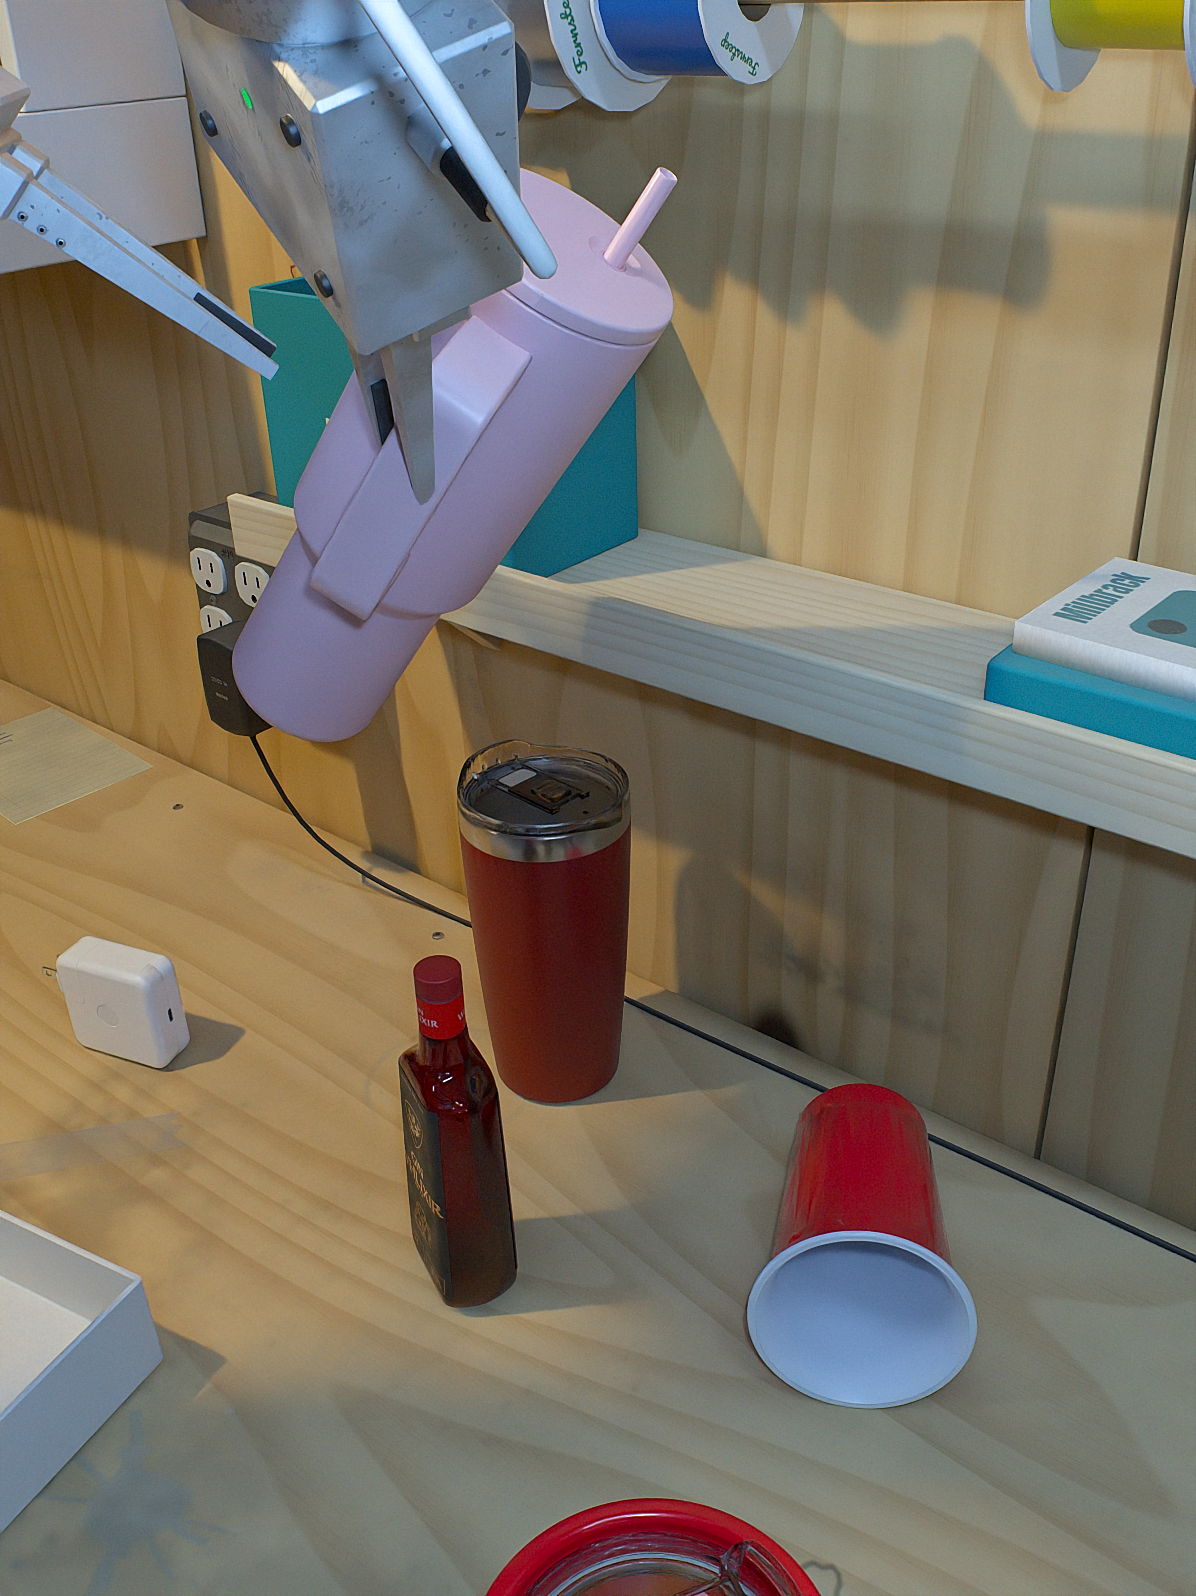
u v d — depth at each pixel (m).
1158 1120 0.686
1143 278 0.535
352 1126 0.776
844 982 0.784
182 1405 0.622
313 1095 0.799
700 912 0.835
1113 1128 0.705
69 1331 0.651
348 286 0.307
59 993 0.887
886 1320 0.640
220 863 1.016
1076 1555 0.549
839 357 0.632
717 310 0.662
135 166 0.820
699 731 0.778
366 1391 0.627
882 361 0.619
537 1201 0.724
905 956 0.748
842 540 0.670
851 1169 0.630
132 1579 0.551
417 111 0.276
